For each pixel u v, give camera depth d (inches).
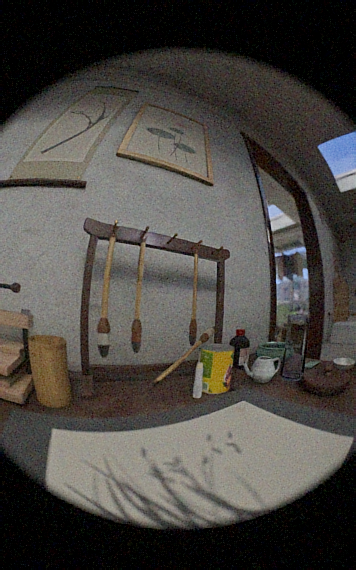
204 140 24.99
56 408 6.78
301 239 147.38
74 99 12.08
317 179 56.96
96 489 2.03
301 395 9.48
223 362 12.68
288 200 85.57
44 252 13.21
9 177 9.62
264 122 36.25
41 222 12.94
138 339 12.33
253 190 30.58
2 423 2.64
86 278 12.02
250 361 21.26
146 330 17.89
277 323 179.09
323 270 52.78
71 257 14.68
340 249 94.52
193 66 15.68
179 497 2.39
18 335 11.07
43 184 12.65
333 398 7.09
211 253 17.78
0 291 10.28
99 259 16.09
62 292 14.05
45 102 8.60
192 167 22.43
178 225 20.79
